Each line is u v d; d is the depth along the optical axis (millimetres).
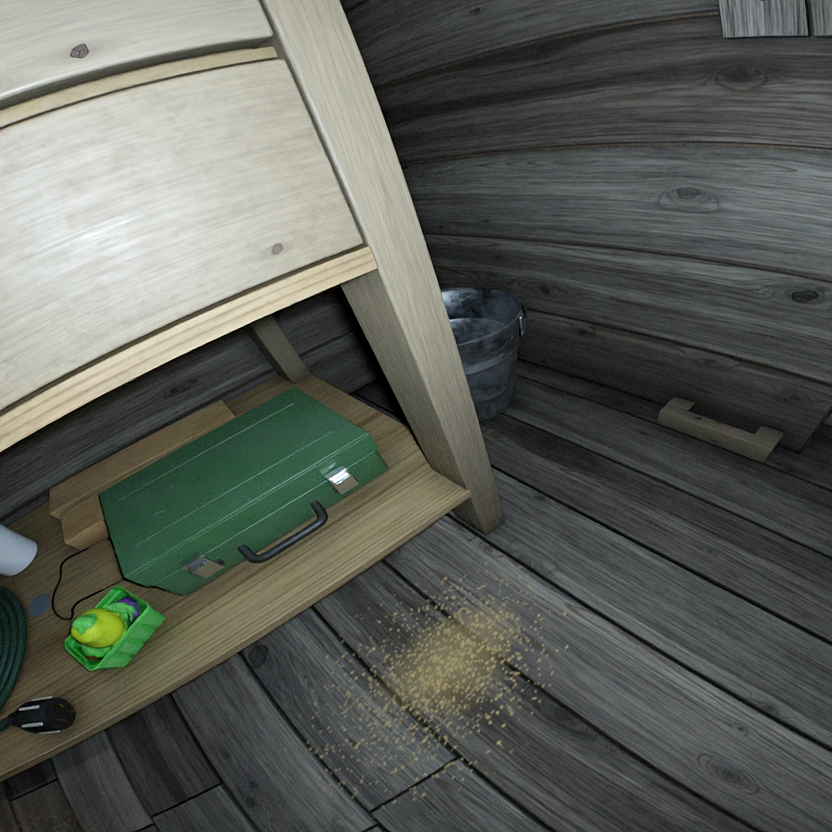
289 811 352
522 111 513
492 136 584
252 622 425
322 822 337
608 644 465
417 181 780
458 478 506
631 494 642
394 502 528
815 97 265
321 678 504
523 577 571
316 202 219
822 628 397
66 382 193
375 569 636
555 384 910
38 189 138
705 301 562
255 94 165
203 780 393
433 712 442
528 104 497
